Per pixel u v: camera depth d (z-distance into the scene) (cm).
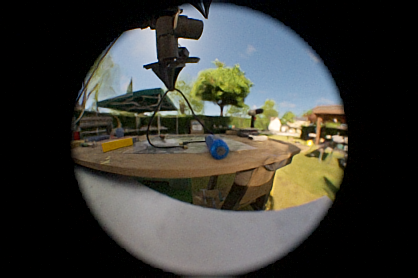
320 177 62.6
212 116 608.3
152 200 8.8
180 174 13.6
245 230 5.4
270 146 30.0
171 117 548.2
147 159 16.0
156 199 9.2
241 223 6.3
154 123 523.1
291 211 5.6
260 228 5.1
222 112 678.6
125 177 11.9
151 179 45.5
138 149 22.3
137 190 9.8
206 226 6.3
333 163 78.0
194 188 97.8
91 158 9.3
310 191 52.5
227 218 7.3
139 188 10.4
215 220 7.1
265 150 24.6
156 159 16.6
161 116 530.2
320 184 50.7
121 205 5.8
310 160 133.6
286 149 24.6
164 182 43.0
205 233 5.4
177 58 13.8
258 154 21.0
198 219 7.2
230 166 15.5
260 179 29.7
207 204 49.7
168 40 9.0
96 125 65.3
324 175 62.6
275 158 18.6
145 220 5.5
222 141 17.5
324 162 97.9
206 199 54.5
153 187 38.6
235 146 30.0
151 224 5.3
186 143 30.8
